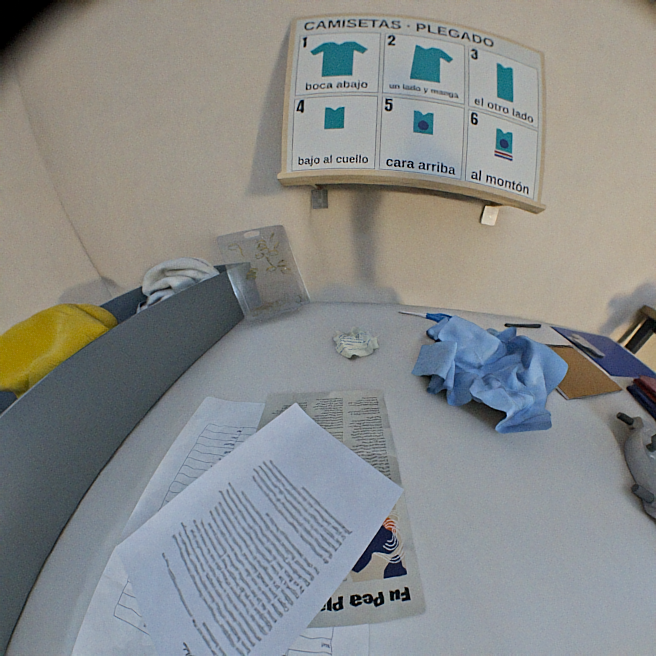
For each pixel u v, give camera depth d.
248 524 0.121
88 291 0.330
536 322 0.467
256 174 0.268
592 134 0.160
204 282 0.263
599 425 0.200
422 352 0.265
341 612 0.089
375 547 0.118
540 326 0.431
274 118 0.203
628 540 0.099
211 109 0.172
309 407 0.211
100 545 0.084
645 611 0.056
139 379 0.175
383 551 0.117
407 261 0.398
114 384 0.145
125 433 0.157
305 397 0.219
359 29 0.101
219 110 0.177
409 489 0.151
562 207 0.274
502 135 0.173
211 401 0.202
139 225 0.292
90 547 0.079
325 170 0.202
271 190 0.293
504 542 0.118
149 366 0.188
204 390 0.223
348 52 0.122
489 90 0.140
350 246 0.378
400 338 0.337
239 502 0.132
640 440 0.149
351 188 0.298
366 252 0.387
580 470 0.156
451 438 0.189
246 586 0.092
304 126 0.178
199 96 0.151
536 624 0.075
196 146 0.212
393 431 0.194
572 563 0.098
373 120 0.176
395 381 0.251
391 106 0.166
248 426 0.186
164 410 0.194
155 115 0.150
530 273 0.389
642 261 0.298
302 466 0.159
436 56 0.121
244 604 0.085
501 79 0.128
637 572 0.078
